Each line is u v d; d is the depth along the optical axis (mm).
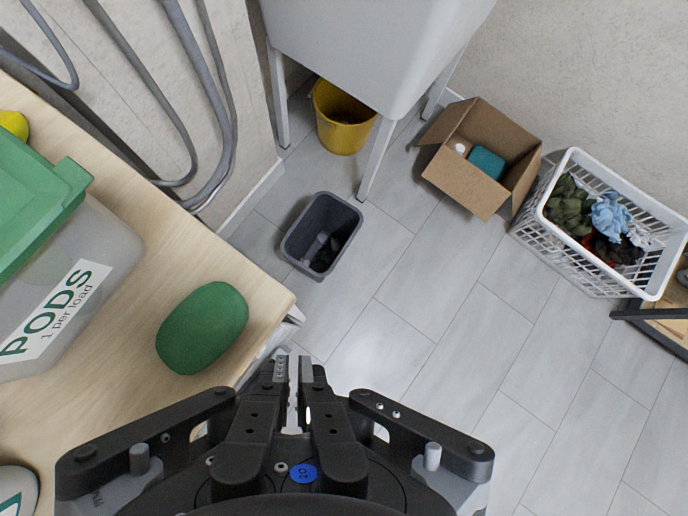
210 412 109
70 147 294
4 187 160
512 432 1153
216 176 775
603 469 1150
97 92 449
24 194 160
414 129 1359
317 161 1298
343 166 1302
